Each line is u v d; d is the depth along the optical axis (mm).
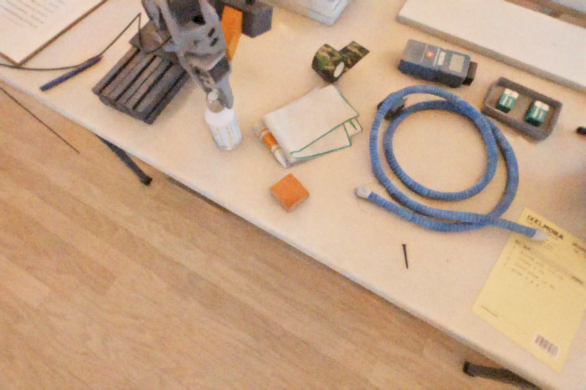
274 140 591
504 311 487
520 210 552
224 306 1210
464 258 519
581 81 641
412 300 493
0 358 1138
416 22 710
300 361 1139
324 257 521
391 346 1160
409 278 506
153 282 1243
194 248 1297
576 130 616
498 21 707
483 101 644
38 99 665
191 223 1338
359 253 521
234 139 578
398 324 1189
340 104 627
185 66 442
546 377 453
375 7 750
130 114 613
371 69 676
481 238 532
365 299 1223
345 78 666
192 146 599
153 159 589
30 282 1241
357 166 584
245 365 1133
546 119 623
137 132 611
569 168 585
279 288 1237
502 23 705
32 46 691
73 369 1125
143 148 597
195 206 1368
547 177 578
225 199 558
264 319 1193
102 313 1198
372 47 700
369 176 577
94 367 1128
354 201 557
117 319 1190
